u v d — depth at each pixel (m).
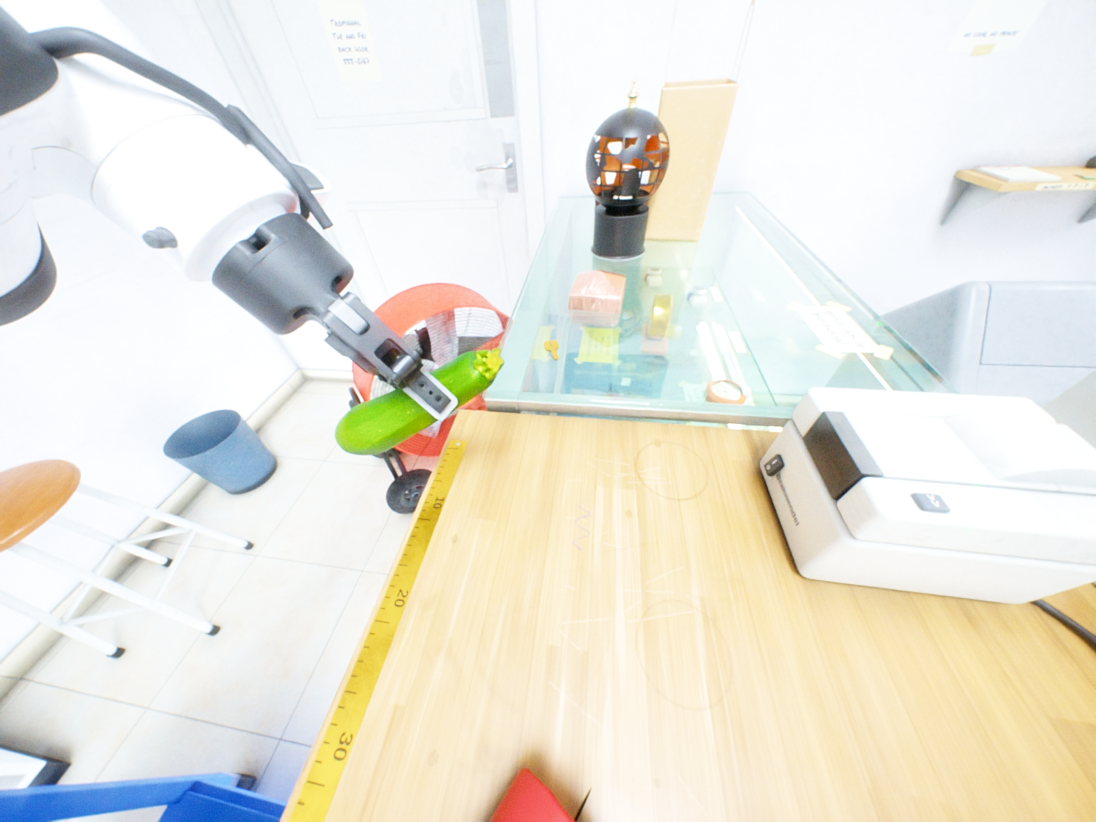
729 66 0.918
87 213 1.159
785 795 0.222
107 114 0.168
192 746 0.941
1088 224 1.039
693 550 0.335
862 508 0.241
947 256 1.151
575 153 1.102
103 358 1.219
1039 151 0.945
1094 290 0.760
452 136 1.207
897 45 0.851
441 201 1.360
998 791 0.218
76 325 1.151
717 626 0.289
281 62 1.133
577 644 0.286
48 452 1.108
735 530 0.346
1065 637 0.270
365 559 1.280
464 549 0.349
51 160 0.167
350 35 1.062
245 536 1.374
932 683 0.256
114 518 1.275
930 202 1.057
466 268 1.547
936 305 0.863
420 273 1.598
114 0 1.006
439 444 1.469
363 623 1.129
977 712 0.244
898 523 0.225
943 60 0.857
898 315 0.968
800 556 0.305
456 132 1.197
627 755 0.239
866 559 0.263
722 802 0.221
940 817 0.212
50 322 1.095
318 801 0.232
